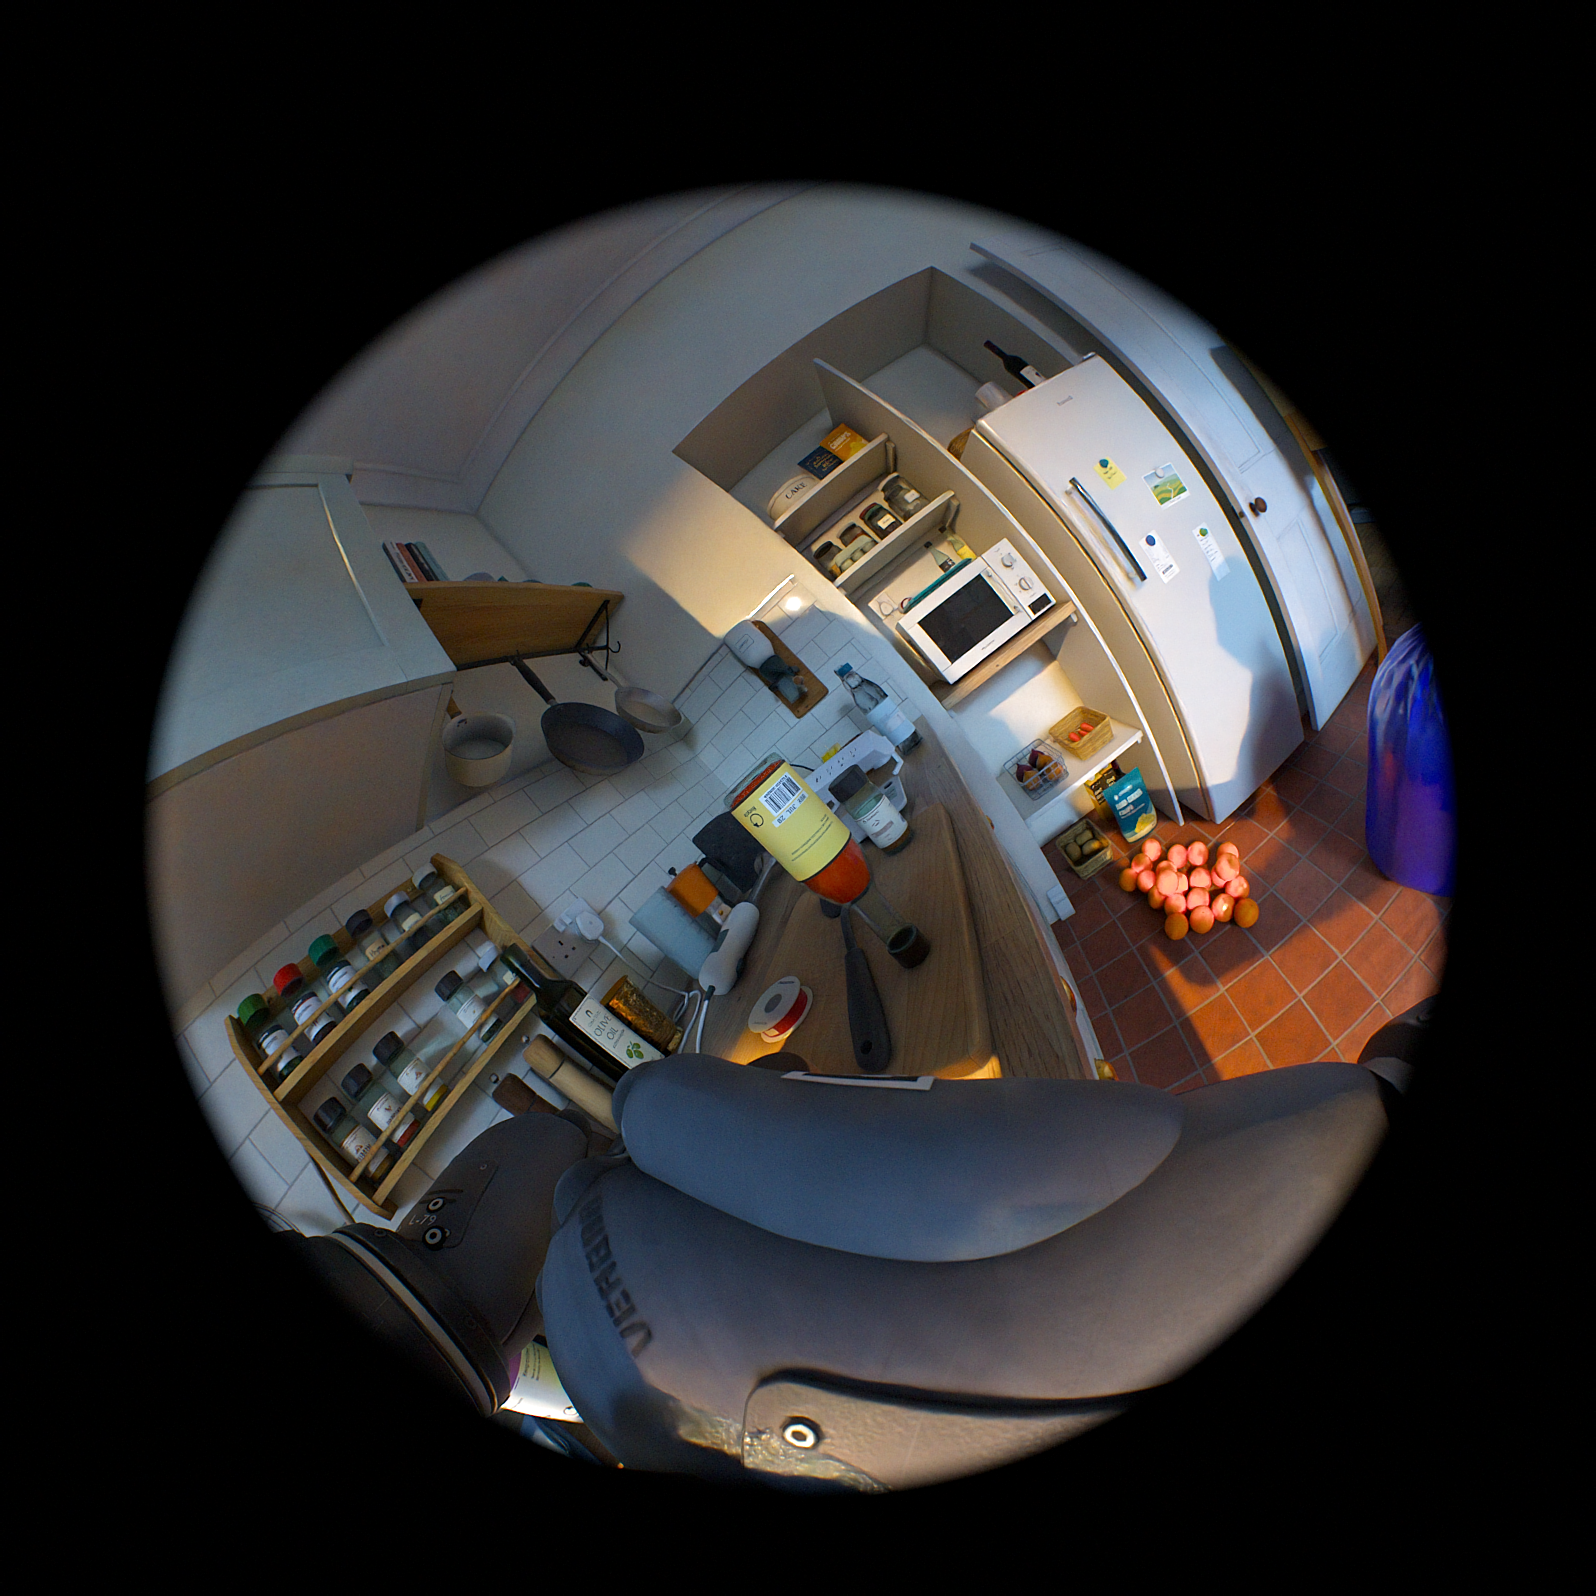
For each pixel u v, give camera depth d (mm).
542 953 532
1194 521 467
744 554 956
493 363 410
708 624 1071
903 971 275
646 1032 487
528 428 757
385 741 275
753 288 435
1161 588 599
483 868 527
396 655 249
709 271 378
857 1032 233
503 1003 441
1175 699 724
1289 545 343
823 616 998
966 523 1007
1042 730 1418
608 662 1175
